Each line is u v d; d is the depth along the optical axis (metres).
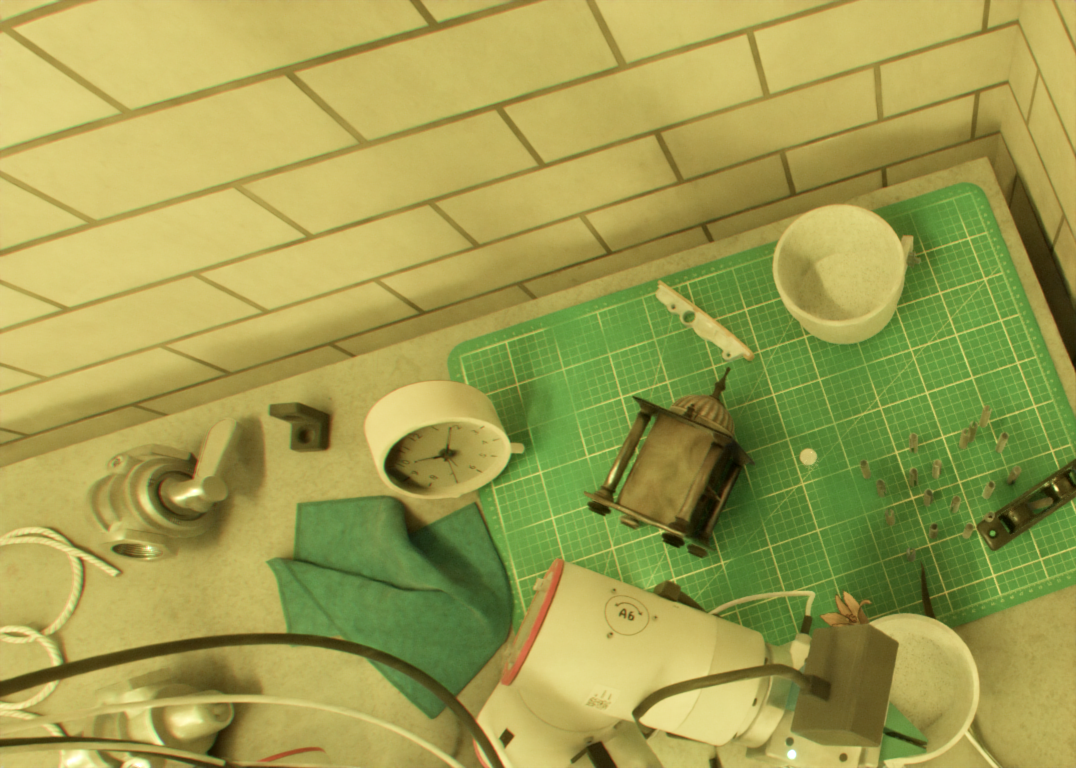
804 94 0.772
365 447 0.771
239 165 0.634
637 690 0.441
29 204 0.606
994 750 0.722
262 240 0.717
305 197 0.686
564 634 0.418
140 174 0.613
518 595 0.743
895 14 0.713
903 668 0.716
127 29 0.511
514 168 0.736
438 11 0.567
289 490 0.763
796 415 0.774
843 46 0.729
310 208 0.700
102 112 0.557
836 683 0.439
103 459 0.768
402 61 0.595
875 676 0.444
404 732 0.437
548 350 0.785
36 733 0.724
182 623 0.741
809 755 0.504
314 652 0.736
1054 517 0.757
